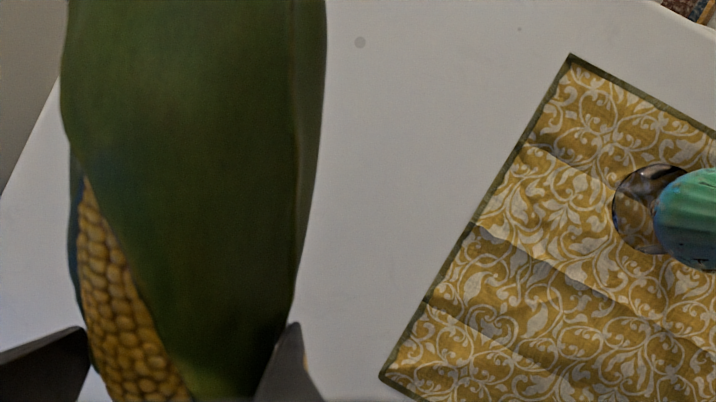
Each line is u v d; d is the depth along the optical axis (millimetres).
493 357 317
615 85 301
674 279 306
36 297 337
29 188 333
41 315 338
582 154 305
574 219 308
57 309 336
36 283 336
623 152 303
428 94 310
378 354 323
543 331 314
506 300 314
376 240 318
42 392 127
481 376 318
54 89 328
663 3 1221
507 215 310
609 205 306
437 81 310
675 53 299
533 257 310
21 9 393
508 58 306
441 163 312
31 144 331
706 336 306
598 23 301
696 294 306
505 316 315
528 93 306
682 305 307
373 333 322
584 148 305
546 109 305
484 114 309
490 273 314
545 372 315
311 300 324
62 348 135
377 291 320
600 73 302
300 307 325
